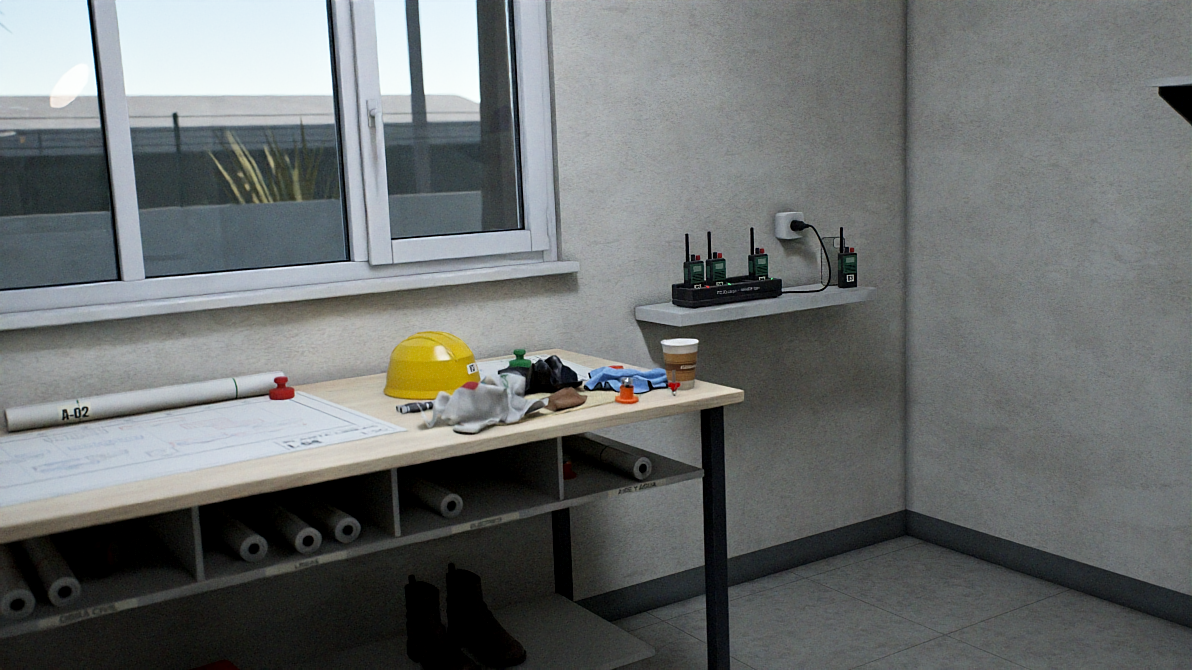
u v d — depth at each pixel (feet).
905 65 13.584
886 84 13.453
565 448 9.766
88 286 9.142
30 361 8.903
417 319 10.587
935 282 13.605
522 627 10.596
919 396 14.014
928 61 13.324
